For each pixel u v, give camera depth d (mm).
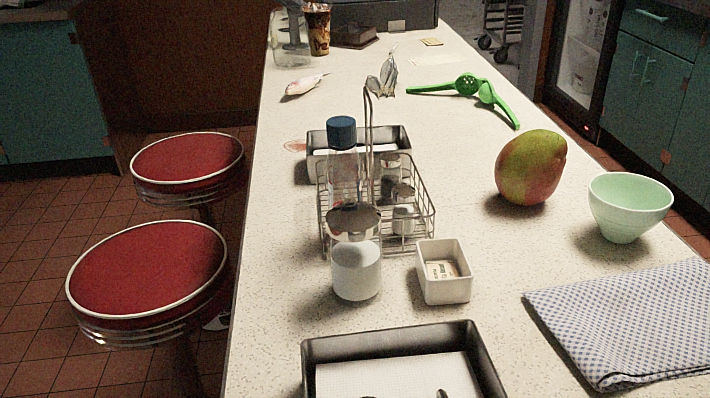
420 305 685
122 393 1688
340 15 1821
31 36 2483
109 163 2960
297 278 740
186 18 3106
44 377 1754
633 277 694
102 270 1169
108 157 2941
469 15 5917
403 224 746
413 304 687
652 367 579
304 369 535
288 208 898
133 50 3165
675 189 2509
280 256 785
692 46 2189
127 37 3122
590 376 562
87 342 1882
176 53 3203
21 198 2776
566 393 563
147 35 3130
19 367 1795
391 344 582
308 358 576
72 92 2641
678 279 689
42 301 2078
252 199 927
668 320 640
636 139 2625
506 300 687
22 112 2663
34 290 2136
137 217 2577
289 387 582
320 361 581
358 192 744
